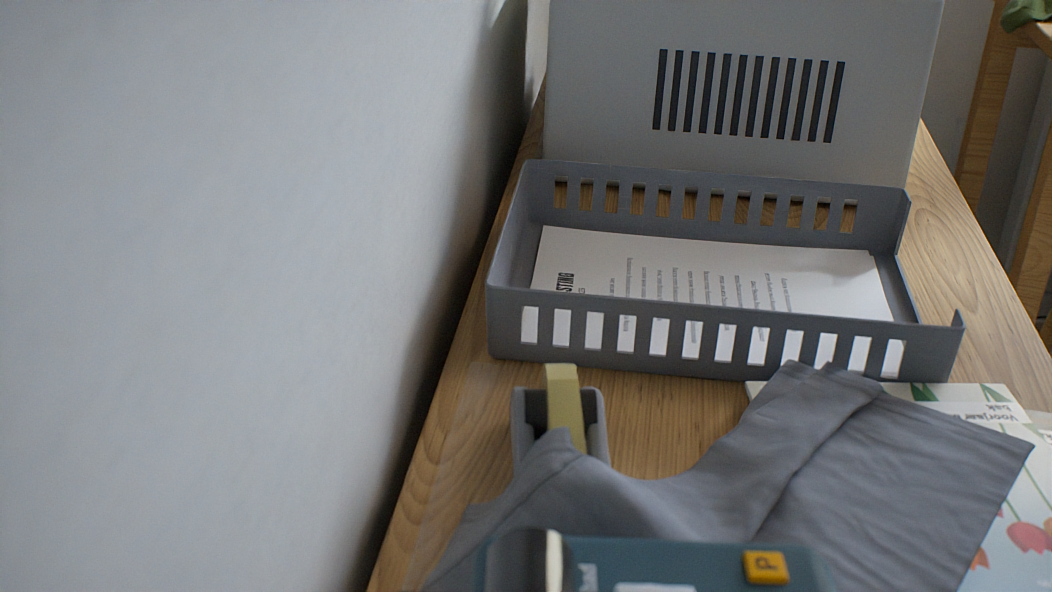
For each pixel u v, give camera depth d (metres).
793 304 0.943
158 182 0.362
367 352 0.683
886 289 0.977
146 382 0.366
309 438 0.570
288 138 0.492
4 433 0.284
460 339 0.886
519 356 0.855
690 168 1.127
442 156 0.883
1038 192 1.695
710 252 1.025
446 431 0.778
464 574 0.620
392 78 0.684
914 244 1.067
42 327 0.297
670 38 1.068
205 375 0.418
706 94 1.088
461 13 0.912
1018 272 1.751
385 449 0.764
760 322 0.814
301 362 0.543
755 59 1.066
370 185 0.652
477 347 0.876
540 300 0.827
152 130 0.354
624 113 1.108
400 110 0.714
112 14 0.321
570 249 1.015
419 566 0.660
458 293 1.033
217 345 0.428
